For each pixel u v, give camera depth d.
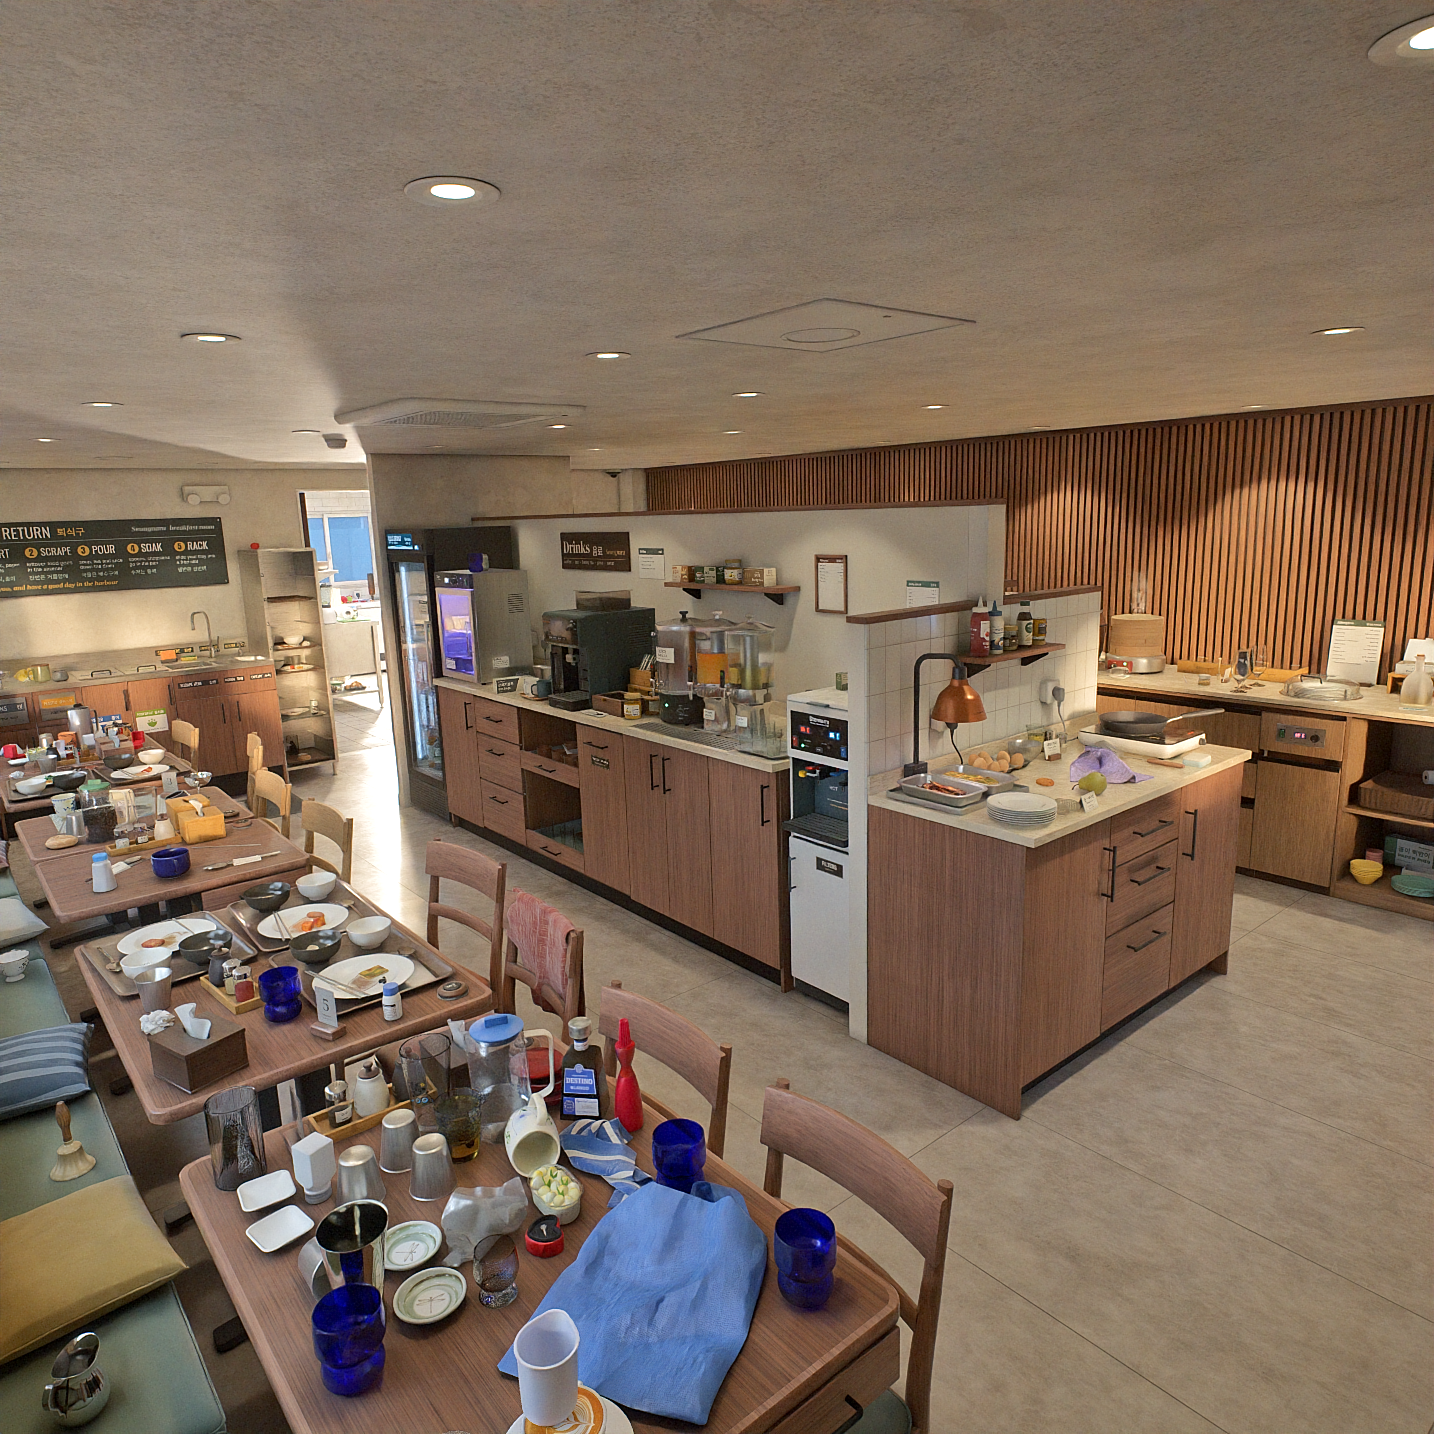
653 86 0.961
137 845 3.319
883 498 6.840
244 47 0.857
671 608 4.855
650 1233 1.441
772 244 1.547
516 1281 1.396
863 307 2.031
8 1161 2.161
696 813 3.947
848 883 3.387
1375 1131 2.815
